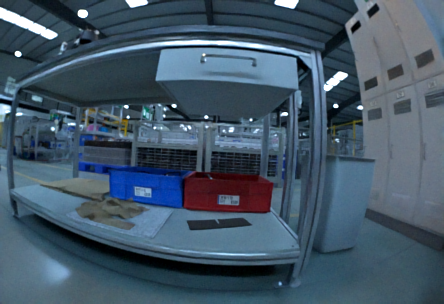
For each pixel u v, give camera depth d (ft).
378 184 3.054
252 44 1.451
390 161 2.704
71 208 1.780
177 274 1.695
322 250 2.116
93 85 2.590
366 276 1.299
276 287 1.493
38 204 1.503
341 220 2.072
